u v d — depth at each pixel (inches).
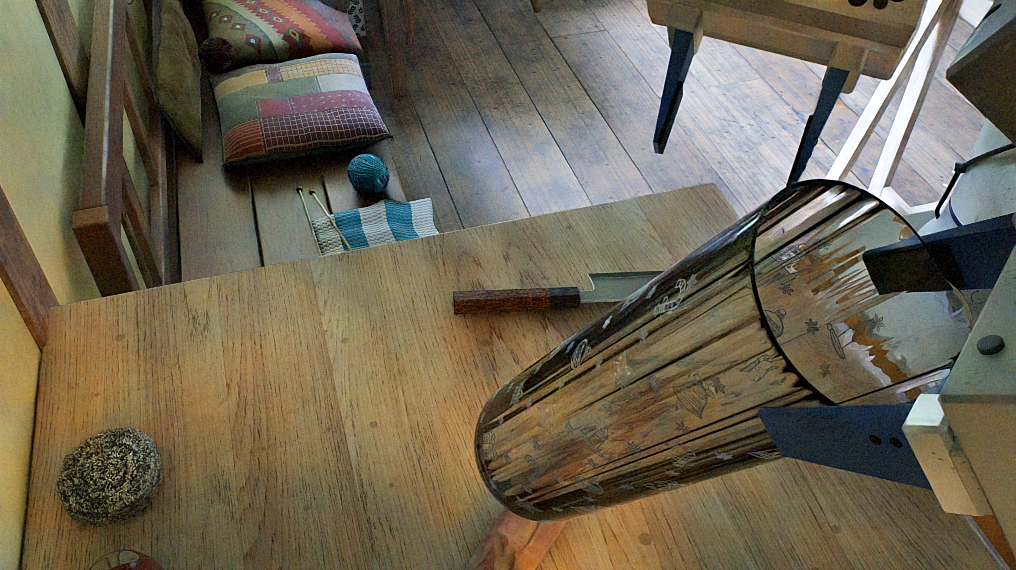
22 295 35.55
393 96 112.76
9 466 31.32
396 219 69.19
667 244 42.34
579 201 97.92
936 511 32.01
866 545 31.01
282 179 73.56
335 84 77.90
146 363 36.67
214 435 34.11
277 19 83.87
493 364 36.84
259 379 36.13
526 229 43.02
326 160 75.51
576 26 126.36
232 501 32.03
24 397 34.31
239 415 34.81
